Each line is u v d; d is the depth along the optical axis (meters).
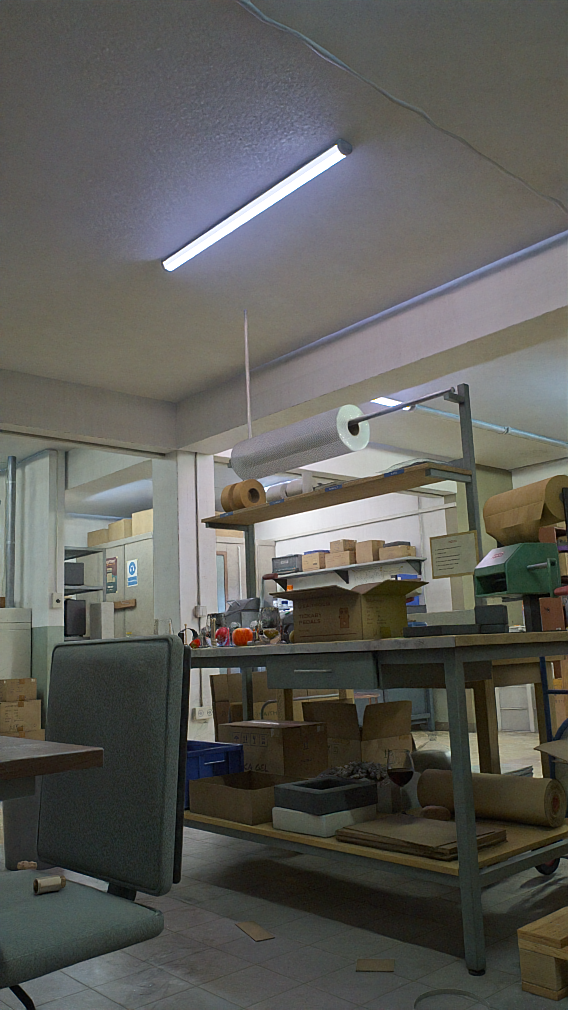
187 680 1.452
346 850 2.496
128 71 2.607
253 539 4.245
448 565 3.242
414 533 8.612
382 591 2.609
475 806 2.760
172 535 5.961
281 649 2.748
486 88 2.762
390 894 2.860
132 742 1.446
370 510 9.110
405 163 3.176
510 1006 1.936
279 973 2.200
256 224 3.584
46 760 1.048
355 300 4.417
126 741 1.462
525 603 2.819
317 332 4.842
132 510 10.454
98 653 1.576
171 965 2.290
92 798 1.495
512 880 2.960
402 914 2.641
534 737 7.255
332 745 3.894
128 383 5.596
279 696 4.096
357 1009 1.959
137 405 5.851
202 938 2.499
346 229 3.661
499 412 6.705
